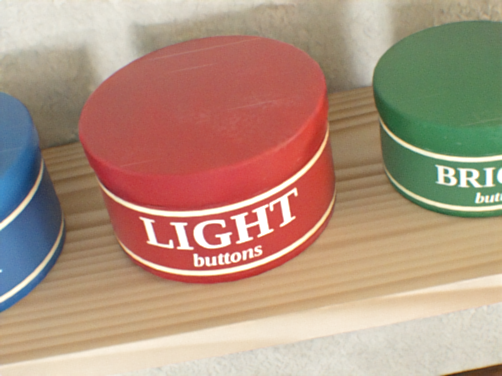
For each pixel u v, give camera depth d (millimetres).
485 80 406
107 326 398
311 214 407
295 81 408
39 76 492
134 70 439
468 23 448
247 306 394
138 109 411
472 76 410
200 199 377
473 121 384
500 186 400
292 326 391
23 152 401
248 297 398
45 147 520
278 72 416
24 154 401
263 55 430
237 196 378
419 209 425
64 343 393
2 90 494
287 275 405
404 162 416
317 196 407
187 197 376
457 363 670
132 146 388
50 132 514
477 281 385
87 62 489
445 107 395
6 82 492
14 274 410
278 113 390
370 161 459
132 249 416
